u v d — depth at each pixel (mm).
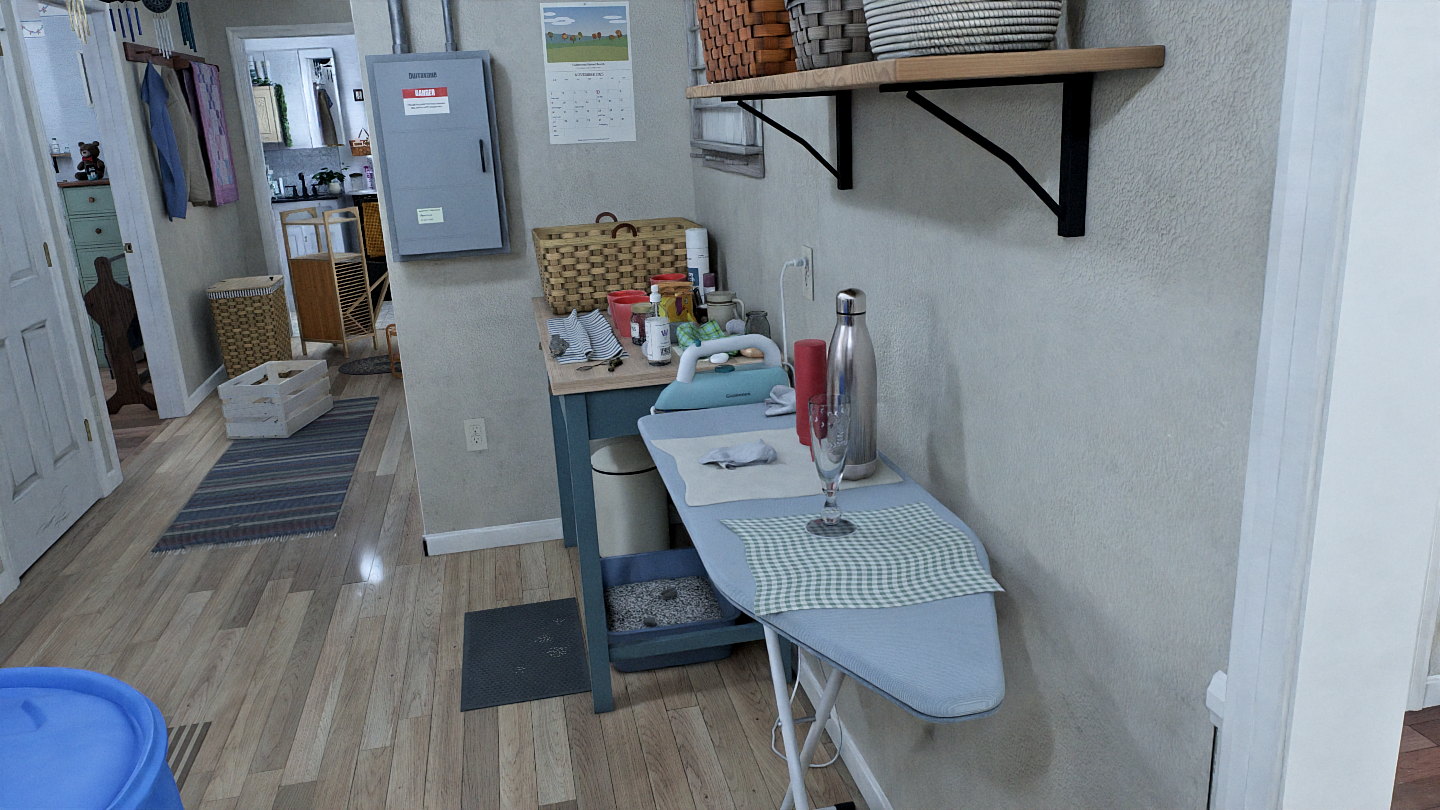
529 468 3639
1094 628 1261
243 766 2494
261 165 7181
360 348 7029
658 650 2633
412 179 3184
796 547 1419
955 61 971
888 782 2117
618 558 3212
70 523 4065
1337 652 930
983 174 1419
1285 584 917
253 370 5349
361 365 6520
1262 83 893
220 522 4042
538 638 3015
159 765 982
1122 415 1154
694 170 3452
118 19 5236
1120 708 1223
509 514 3669
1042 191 1169
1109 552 1210
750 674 2771
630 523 3378
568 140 3373
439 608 3241
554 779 2381
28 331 3911
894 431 1865
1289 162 850
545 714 2640
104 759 984
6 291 3751
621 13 3304
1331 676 936
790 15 1422
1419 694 2444
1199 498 1037
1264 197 905
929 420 1700
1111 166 1123
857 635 1181
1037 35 1040
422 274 3393
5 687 1147
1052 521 1335
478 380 3522
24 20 7954
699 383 2122
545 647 2962
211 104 6433
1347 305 836
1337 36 797
